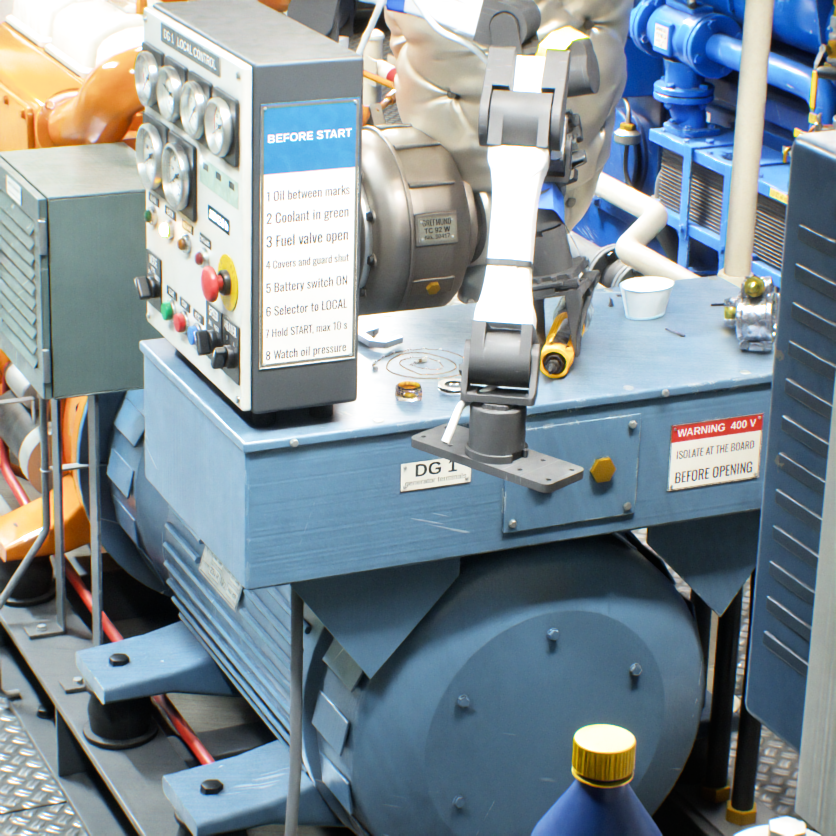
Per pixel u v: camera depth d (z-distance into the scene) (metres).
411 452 2.806
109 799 3.651
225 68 2.628
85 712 3.615
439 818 3.034
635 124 6.068
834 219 1.163
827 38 5.296
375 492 2.804
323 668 3.066
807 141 1.181
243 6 2.863
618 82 3.712
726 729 3.369
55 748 3.795
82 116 3.679
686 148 5.685
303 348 2.713
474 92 3.626
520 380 2.631
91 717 3.519
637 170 6.343
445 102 3.672
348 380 2.752
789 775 3.802
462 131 3.680
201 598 3.448
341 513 2.794
